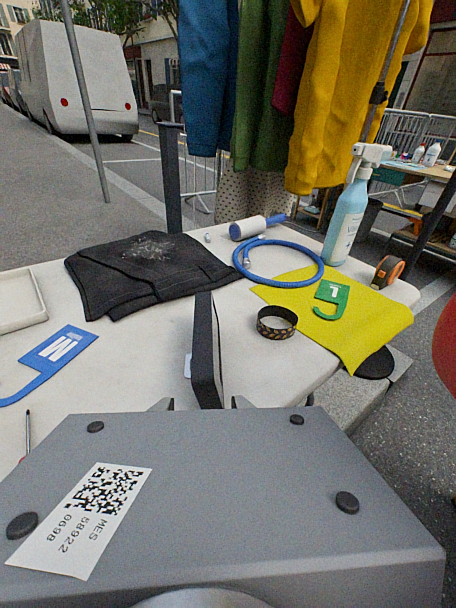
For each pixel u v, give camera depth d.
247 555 0.059
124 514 0.068
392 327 0.482
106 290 0.467
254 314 0.476
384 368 1.174
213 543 0.061
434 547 0.061
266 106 0.882
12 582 0.053
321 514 0.069
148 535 0.063
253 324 0.454
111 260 0.541
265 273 0.595
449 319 0.087
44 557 0.057
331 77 0.702
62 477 0.080
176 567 0.056
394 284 0.598
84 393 0.329
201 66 0.936
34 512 0.066
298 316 0.479
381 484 0.080
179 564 0.057
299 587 0.057
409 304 0.541
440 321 0.092
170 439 0.099
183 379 0.355
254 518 0.068
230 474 0.082
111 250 0.555
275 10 0.756
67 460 0.087
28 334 0.399
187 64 0.930
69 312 0.445
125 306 0.445
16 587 0.052
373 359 1.203
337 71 0.701
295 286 0.545
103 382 0.343
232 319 0.461
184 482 0.079
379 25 0.754
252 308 0.490
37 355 0.365
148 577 0.054
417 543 0.062
